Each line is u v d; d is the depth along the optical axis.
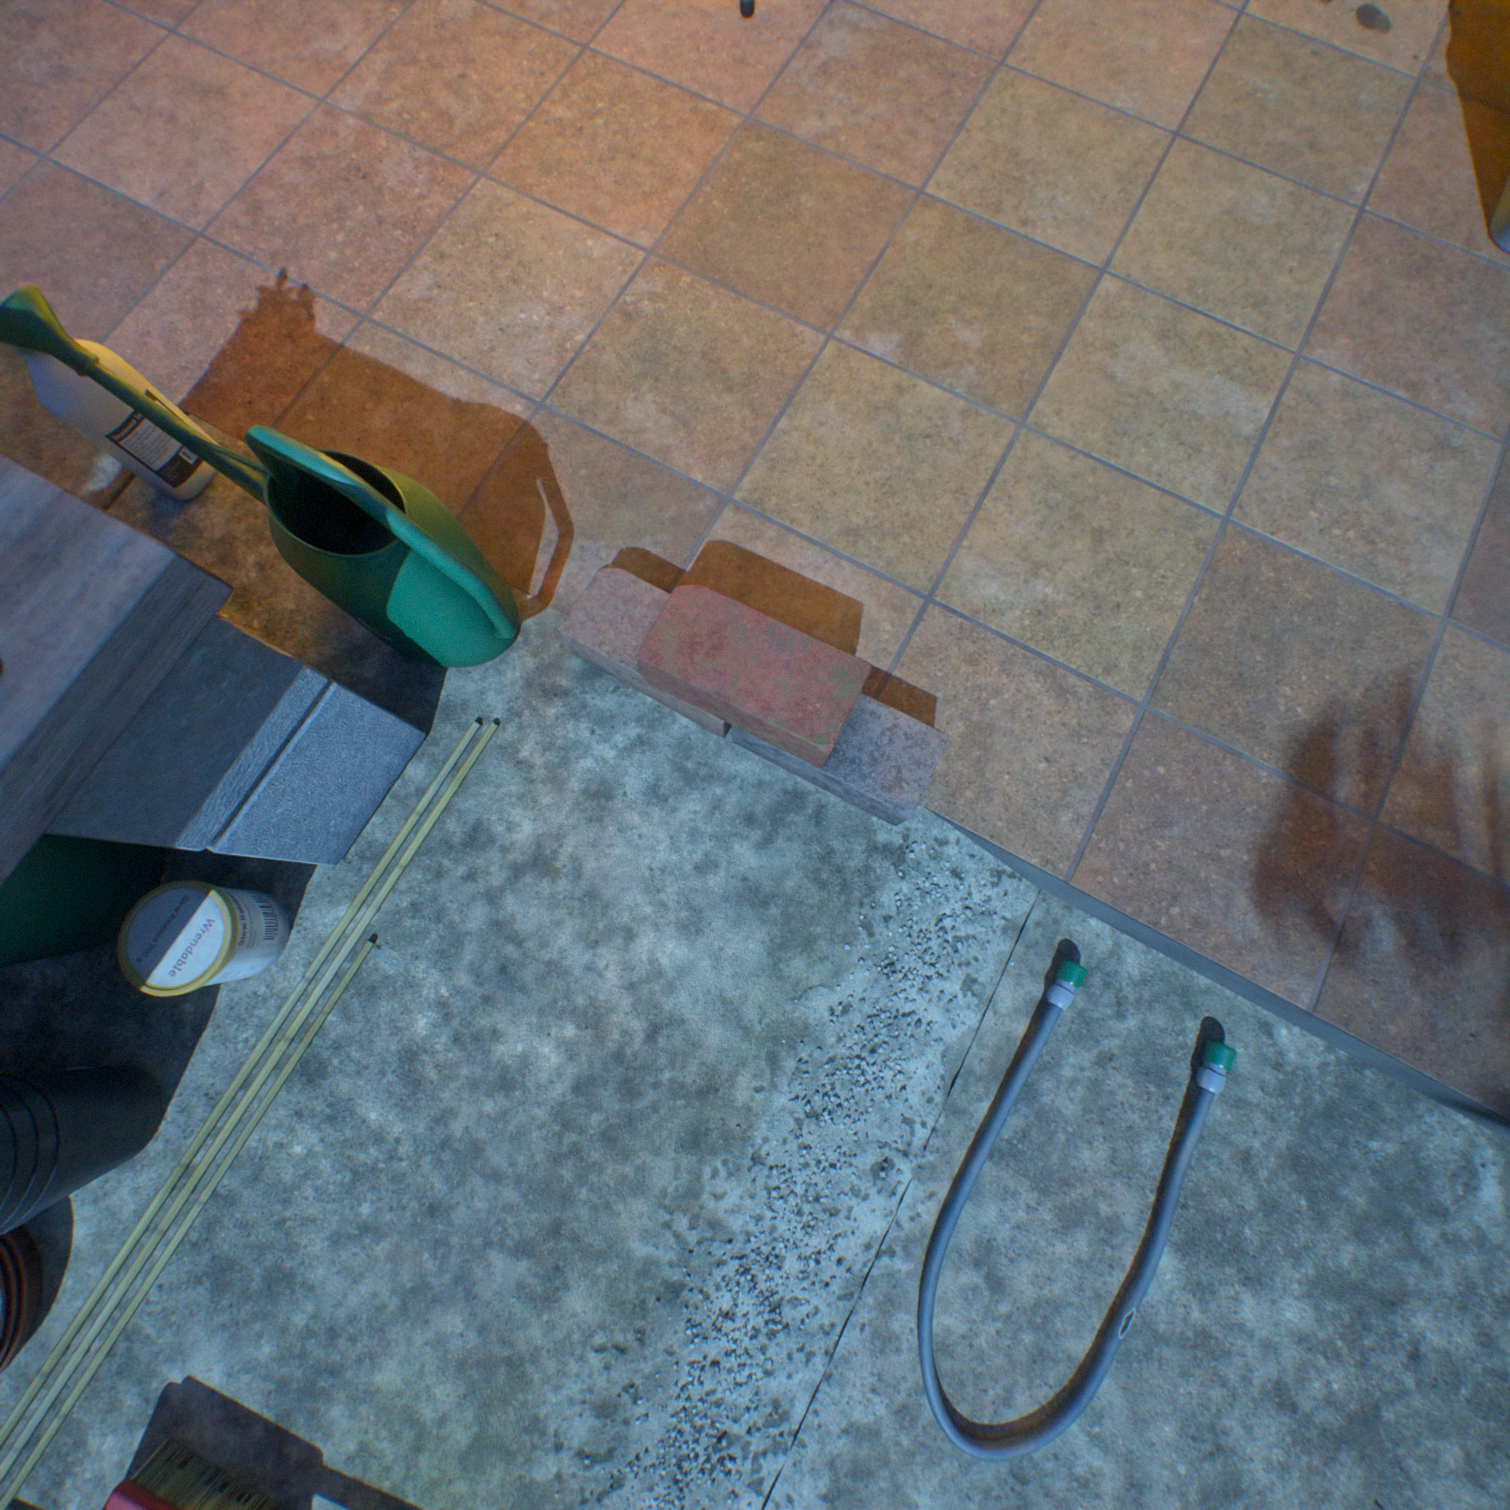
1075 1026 0.848
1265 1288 0.785
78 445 0.920
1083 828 0.813
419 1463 0.669
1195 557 0.893
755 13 1.107
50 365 0.715
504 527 0.897
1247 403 0.946
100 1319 0.685
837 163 1.038
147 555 0.392
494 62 1.080
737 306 0.977
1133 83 1.077
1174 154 1.046
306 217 1.009
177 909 0.687
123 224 1.004
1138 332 0.972
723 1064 0.752
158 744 0.503
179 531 0.893
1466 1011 0.769
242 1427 0.675
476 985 0.769
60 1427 0.674
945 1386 0.762
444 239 1.001
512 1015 0.762
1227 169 1.039
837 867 0.800
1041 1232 0.797
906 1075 0.811
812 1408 0.757
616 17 1.102
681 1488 0.704
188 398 0.938
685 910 0.788
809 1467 0.745
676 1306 0.702
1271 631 0.871
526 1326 0.695
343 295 0.978
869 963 0.789
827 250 1.001
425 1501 0.662
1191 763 0.831
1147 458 0.926
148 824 0.529
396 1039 0.755
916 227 1.011
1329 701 0.850
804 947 0.780
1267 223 1.017
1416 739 0.840
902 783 0.746
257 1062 0.746
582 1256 0.709
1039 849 0.807
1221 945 0.783
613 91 1.067
